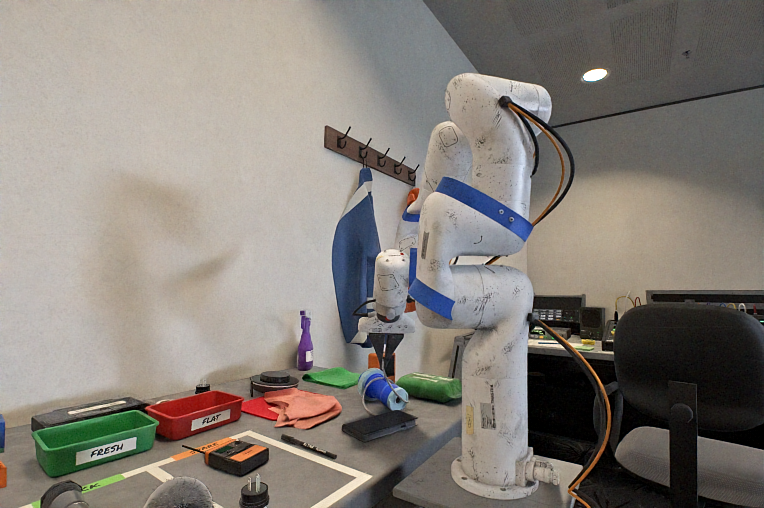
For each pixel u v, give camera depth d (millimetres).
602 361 1750
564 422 2452
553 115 4173
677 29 2679
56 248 853
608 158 4088
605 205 4075
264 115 1374
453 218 493
